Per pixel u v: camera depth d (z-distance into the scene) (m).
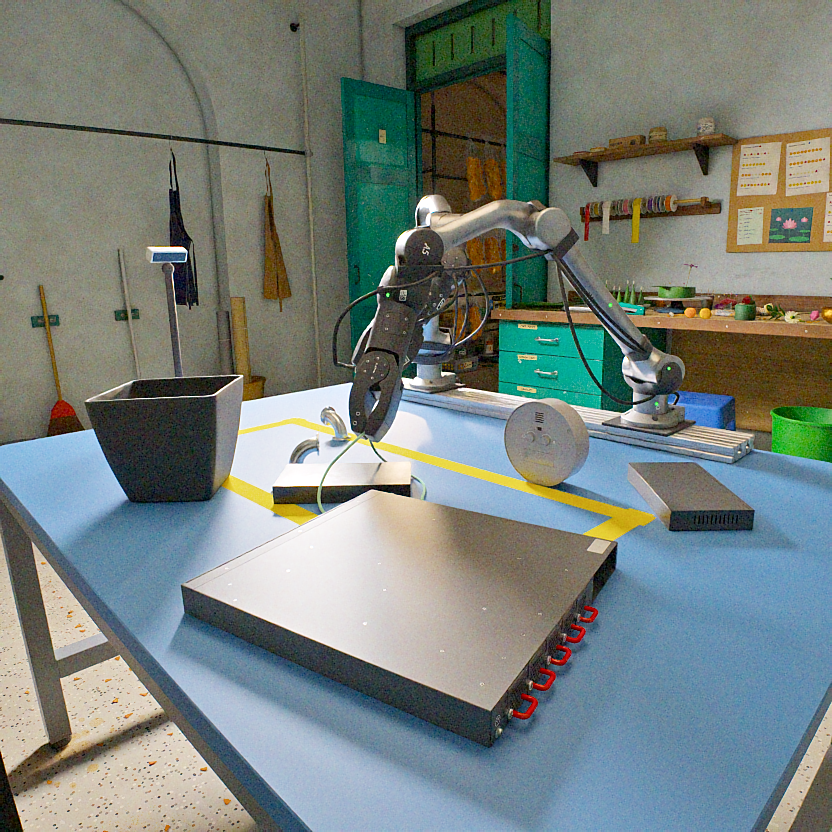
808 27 2.379
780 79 2.494
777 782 0.382
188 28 3.441
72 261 3.371
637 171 3.030
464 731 0.435
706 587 0.633
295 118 4.018
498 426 1.318
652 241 3.042
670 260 2.993
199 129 3.746
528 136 3.145
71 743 1.380
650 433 1.115
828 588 0.619
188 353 3.932
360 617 0.540
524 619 0.530
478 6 3.654
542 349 2.868
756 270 2.714
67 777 1.279
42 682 1.317
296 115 4.019
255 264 3.990
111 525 0.831
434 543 0.685
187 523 0.834
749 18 2.530
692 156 2.823
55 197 3.257
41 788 1.246
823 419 2.435
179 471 0.887
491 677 0.454
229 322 3.737
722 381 2.893
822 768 0.981
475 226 0.984
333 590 0.587
